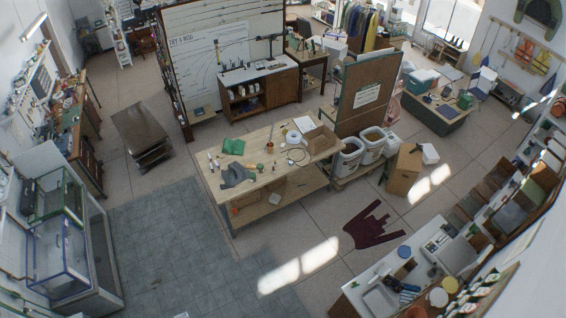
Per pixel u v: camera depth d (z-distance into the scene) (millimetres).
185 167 3798
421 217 3261
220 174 2633
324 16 7892
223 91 4110
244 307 2511
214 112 4299
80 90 3690
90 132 3973
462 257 1852
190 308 2465
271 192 3293
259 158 2788
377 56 2834
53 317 1708
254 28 3952
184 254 2887
